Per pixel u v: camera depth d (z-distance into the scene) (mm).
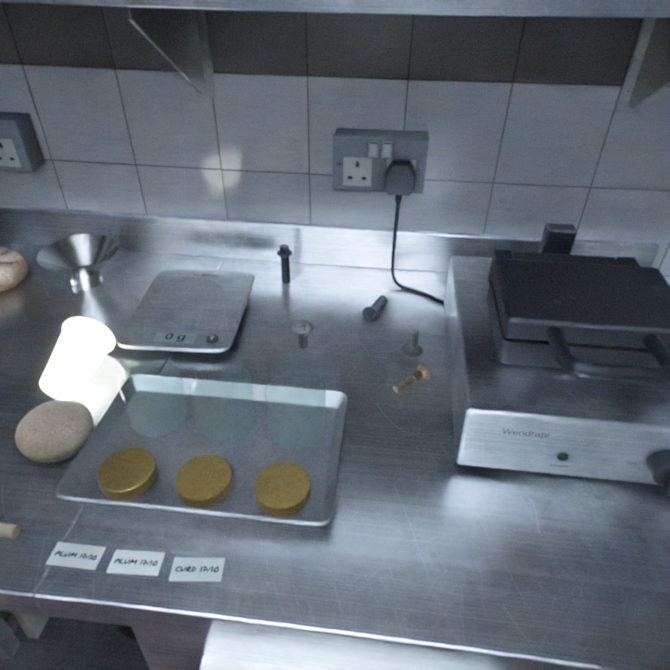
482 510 598
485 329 691
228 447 663
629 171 868
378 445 670
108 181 985
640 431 565
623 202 898
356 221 973
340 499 608
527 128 847
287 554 555
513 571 543
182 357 801
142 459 627
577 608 515
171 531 575
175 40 739
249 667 558
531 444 595
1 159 938
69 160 970
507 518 590
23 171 946
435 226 961
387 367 785
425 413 713
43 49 864
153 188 983
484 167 890
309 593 524
